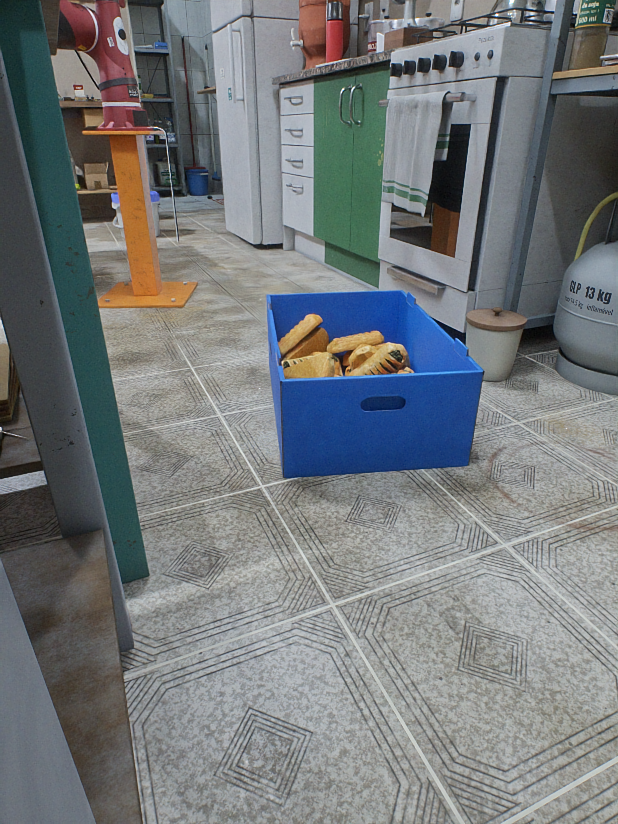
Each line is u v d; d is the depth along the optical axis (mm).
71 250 612
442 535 944
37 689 119
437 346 1268
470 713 656
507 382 1517
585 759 608
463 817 557
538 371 1585
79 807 139
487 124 1359
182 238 3551
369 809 564
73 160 4024
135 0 5116
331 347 1525
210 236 3616
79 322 649
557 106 1409
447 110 1441
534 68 1336
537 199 1427
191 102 5764
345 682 693
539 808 564
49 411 552
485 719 649
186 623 777
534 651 734
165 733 635
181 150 5601
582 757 610
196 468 1133
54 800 114
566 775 593
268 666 714
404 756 611
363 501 1031
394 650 736
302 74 2434
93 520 627
